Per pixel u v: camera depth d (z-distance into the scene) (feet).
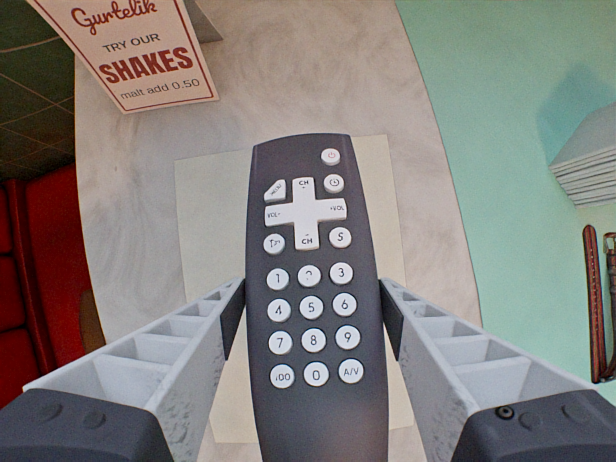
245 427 0.833
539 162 0.860
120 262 0.850
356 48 0.872
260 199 0.521
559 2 0.882
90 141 0.861
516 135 0.863
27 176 1.860
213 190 0.855
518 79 0.870
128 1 0.506
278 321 0.432
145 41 0.614
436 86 0.866
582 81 0.870
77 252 1.813
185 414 0.229
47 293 1.803
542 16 0.879
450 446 0.199
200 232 0.851
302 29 0.874
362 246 0.473
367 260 0.464
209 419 0.836
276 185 0.522
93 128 0.863
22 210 1.840
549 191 0.857
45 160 1.740
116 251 0.851
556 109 0.866
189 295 0.845
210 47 0.871
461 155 0.860
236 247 0.850
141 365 0.233
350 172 0.531
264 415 0.386
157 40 0.619
